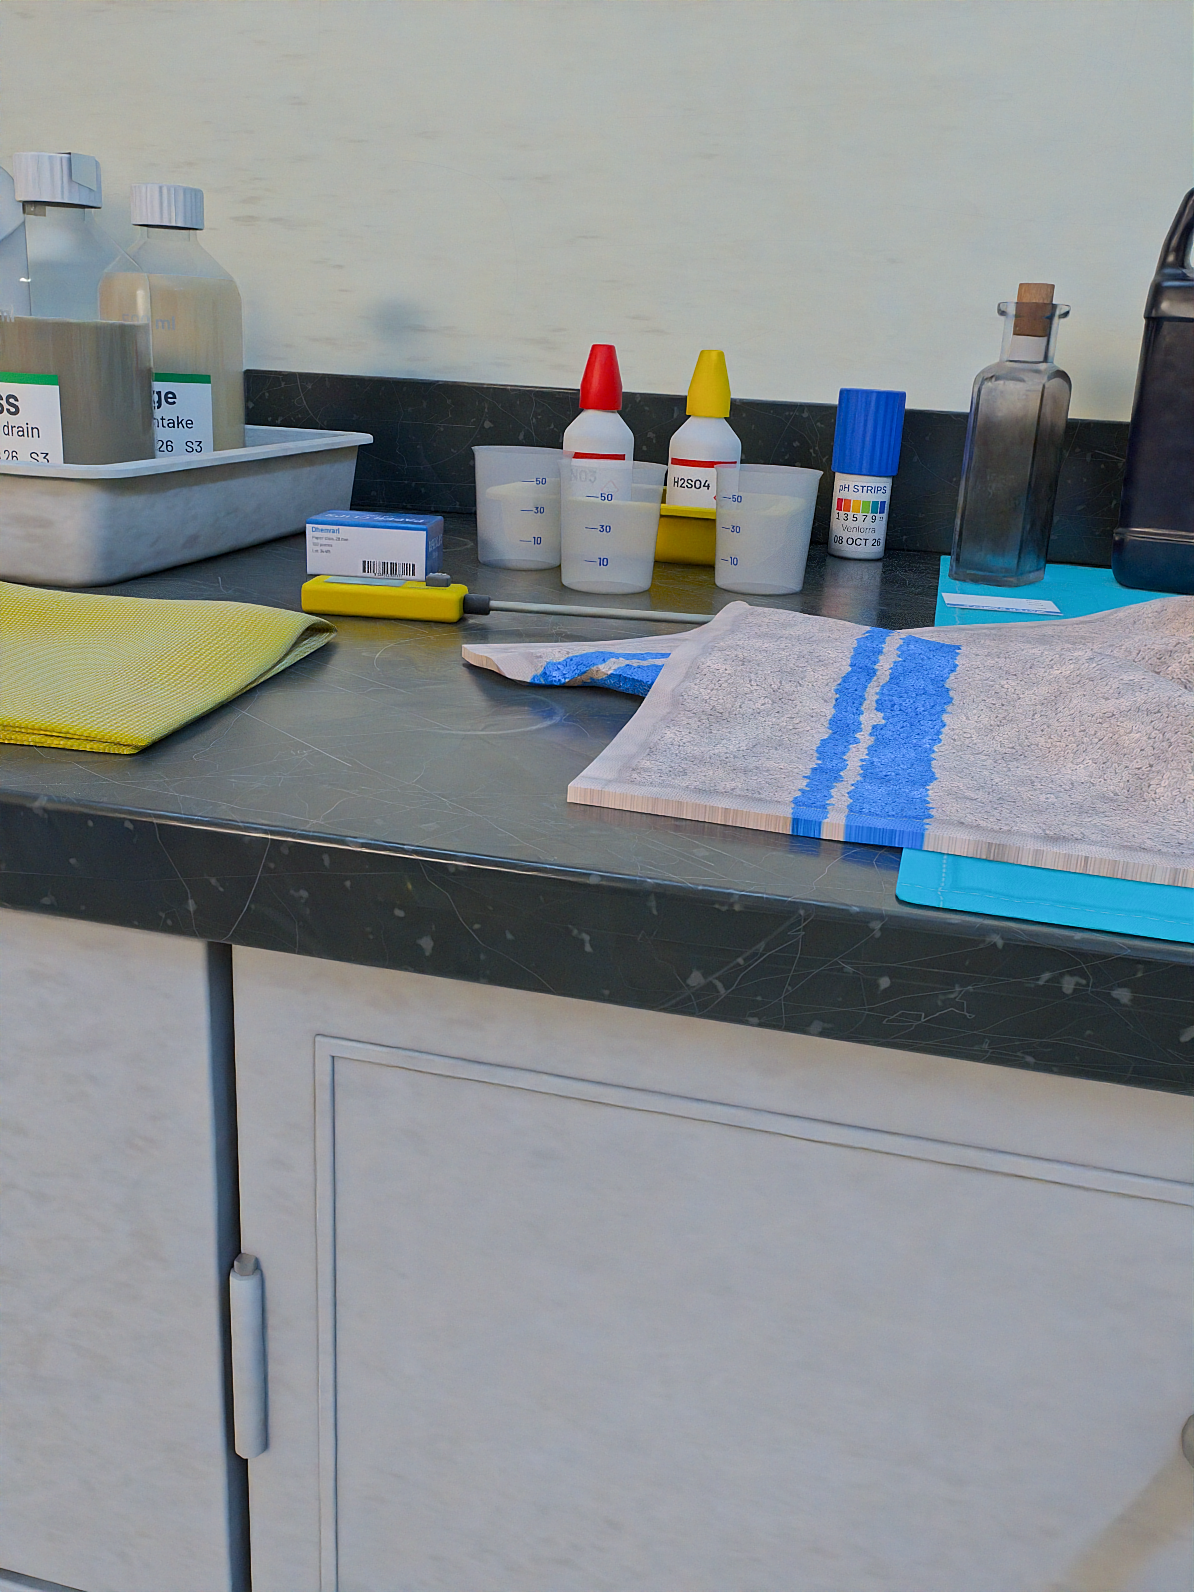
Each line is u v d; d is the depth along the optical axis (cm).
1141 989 26.5
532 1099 32.0
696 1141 31.3
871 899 28.0
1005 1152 29.5
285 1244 35.0
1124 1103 28.6
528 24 80.2
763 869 29.4
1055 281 77.3
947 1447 32.0
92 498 54.4
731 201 80.2
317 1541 37.7
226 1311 36.6
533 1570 36.1
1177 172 74.4
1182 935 26.8
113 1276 36.8
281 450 67.6
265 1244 35.2
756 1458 33.4
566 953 29.3
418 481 87.6
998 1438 31.6
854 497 75.5
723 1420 33.3
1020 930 27.0
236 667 41.9
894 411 74.1
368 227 85.7
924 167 77.3
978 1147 29.6
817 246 79.8
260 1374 36.2
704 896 28.2
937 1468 32.2
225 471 64.0
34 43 87.5
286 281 88.0
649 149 80.5
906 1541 33.0
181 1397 37.4
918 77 76.1
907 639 42.9
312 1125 33.8
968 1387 31.4
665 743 36.8
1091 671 38.4
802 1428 32.8
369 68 83.0
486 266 84.7
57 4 86.5
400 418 86.7
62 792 31.8
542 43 80.3
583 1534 35.4
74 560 55.3
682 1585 35.0
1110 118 74.4
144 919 31.7
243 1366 35.8
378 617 53.5
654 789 32.9
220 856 30.7
